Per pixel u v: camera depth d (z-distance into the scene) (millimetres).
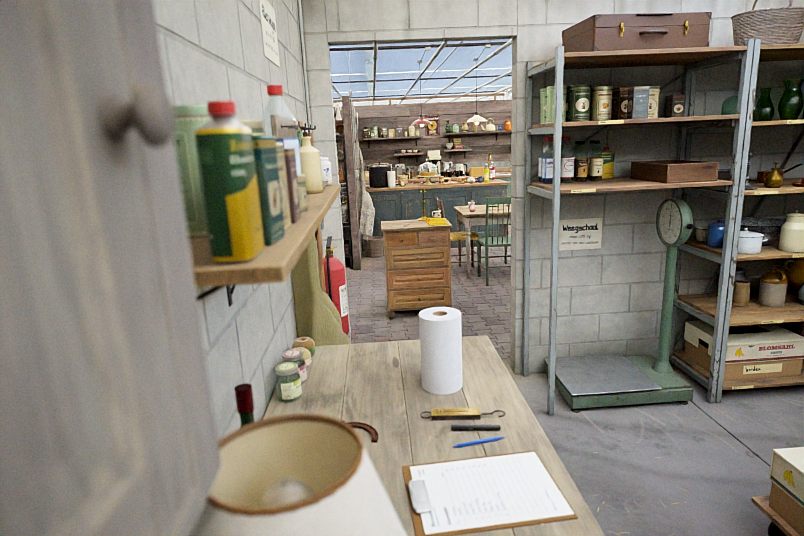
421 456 1236
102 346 291
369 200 6751
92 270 282
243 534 441
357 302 5267
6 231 213
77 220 274
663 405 3058
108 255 289
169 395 360
